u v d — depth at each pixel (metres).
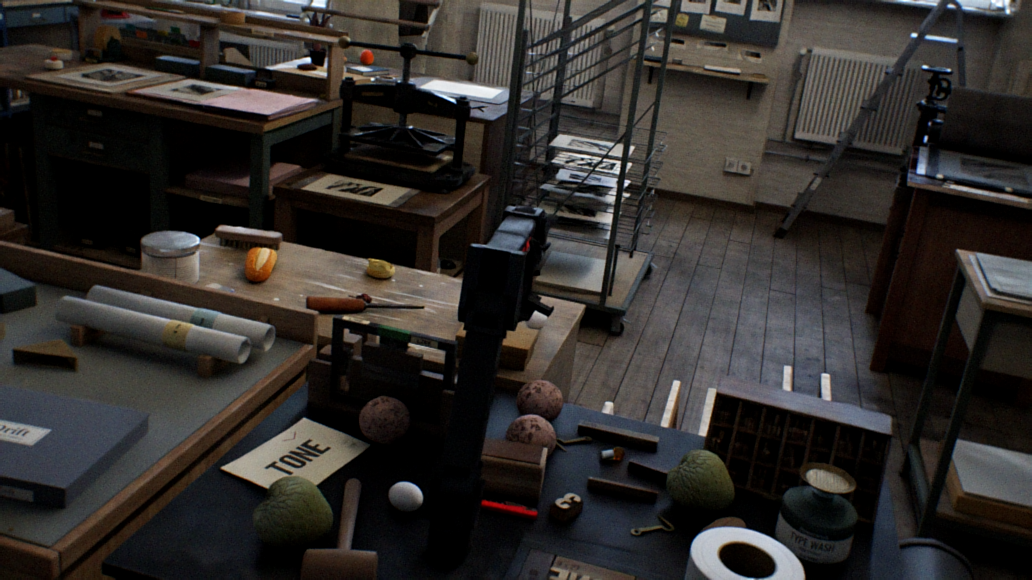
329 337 2.106
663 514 1.615
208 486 1.543
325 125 4.538
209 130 4.498
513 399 1.933
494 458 1.600
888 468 3.699
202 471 1.748
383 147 4.379
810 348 4.712
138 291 2.140
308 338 2.059
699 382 4.213
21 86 4.112
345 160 4.167
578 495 1.638
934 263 4.332
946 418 4.163
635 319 4.803
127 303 1.996
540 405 1.812
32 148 4.342
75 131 4.153
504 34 7.041
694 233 6.295
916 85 6.418
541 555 1.448
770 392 1.764
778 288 5.477
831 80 6.543
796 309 5.194
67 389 1.775
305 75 4.564
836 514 1.503
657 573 1.466
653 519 1.598
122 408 1.661
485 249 1.444
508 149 4.443
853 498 1.681
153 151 4.080
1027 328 2.929
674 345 4.558
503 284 1.456
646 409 3.920
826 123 6.637
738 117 6.742
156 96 4.050
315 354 2.080
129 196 5.001
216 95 4.176
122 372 1.856
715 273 5.597
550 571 1.408
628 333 4.628
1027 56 6.161
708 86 6.733
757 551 1.376
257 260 2.353
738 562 1.392
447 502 1.415
